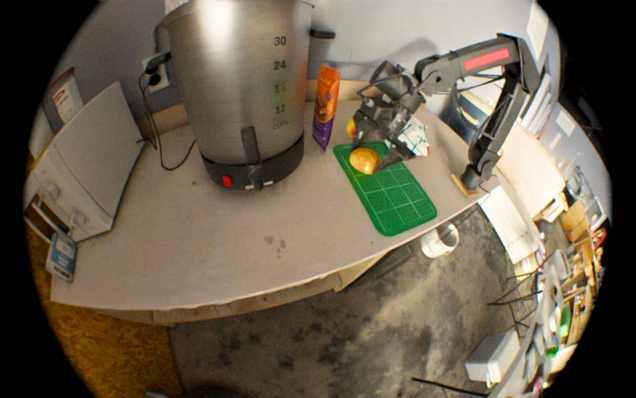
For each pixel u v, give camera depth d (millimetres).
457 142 604
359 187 373
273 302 793
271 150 284
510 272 1133
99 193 196
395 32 456
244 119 219
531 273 706
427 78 233
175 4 154
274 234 298
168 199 312
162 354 537
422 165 455
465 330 859
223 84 170
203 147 260
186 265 242
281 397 620
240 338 824
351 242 302
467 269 1184
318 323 942
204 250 264
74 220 122
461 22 378
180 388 469
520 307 859
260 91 198
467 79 703
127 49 179
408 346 844
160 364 466
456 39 471
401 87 267
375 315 985
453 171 466
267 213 321
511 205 1190
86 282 138
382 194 369
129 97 303
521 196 1486
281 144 290
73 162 106
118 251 217
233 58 148
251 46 145
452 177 442
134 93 307
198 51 127
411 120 501
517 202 1206
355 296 1060
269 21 129
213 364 677
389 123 317
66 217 113
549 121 2394
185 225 285
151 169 360
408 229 322
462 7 299
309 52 477
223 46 131
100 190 200
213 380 606
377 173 406
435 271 1178
